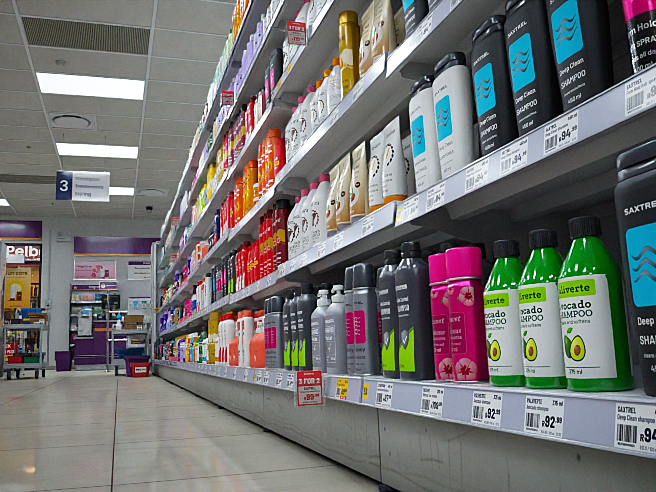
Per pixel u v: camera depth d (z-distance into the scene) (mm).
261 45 2247
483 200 1060
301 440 1508
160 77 6981
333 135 1662
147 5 5504
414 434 935
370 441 1097
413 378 931
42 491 1118
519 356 713
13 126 8218
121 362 7735
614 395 527
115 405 3075
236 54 2949
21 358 7464
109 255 13759
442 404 797
